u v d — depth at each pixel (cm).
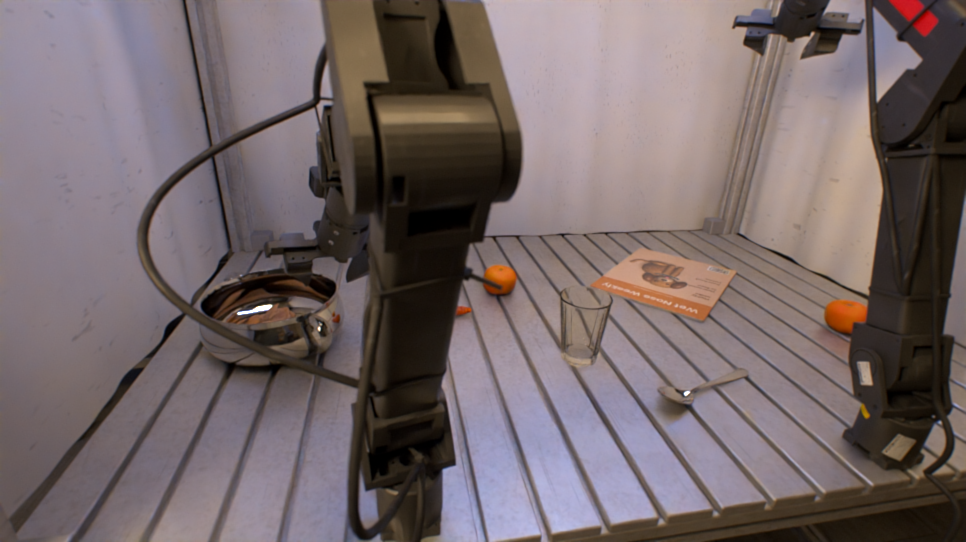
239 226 103.0
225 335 31.7
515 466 51.2
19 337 45.5
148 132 70.8
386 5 25.6
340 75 22.0
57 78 52.3
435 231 25.6
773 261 108.9
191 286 84.8
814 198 103.7
